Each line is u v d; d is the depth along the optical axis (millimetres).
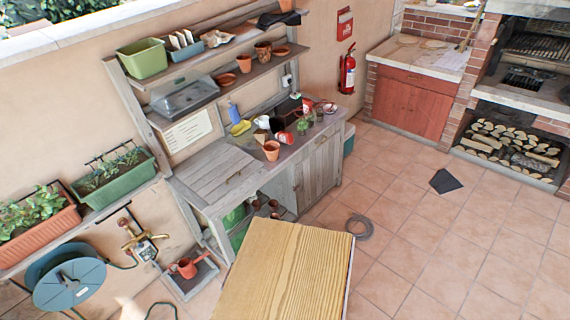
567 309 2032
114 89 1596
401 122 3398
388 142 3443
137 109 1654
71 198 1677
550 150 2846
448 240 2482
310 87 2910
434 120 3105
